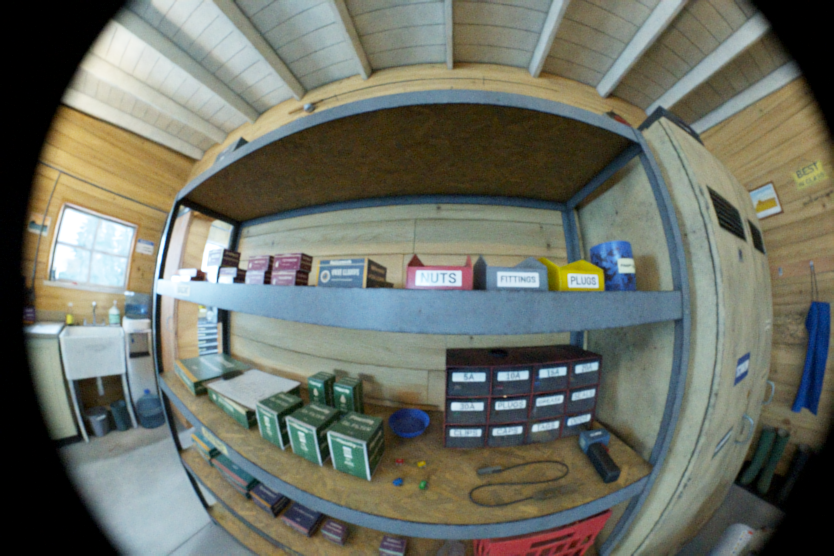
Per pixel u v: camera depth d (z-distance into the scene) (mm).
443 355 586
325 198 640
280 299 227
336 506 177
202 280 361
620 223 407
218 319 624
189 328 804
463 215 643
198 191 377
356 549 217
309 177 496
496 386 418
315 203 668
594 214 520
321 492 195
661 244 275
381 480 258
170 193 773
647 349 303
